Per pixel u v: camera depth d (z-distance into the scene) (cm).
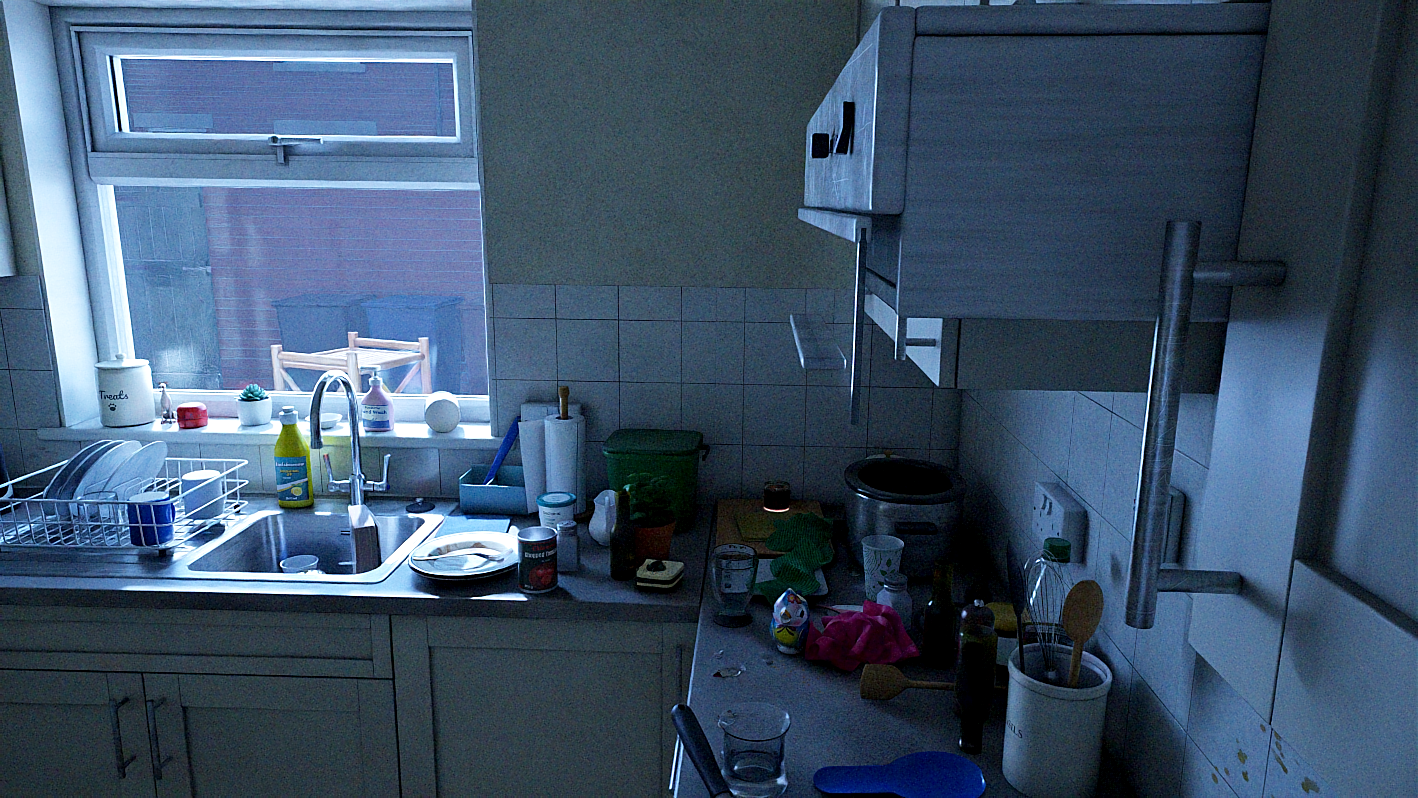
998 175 39.5
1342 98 32.7
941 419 223.9
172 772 188.6
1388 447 31.1
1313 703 33.6
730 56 209.6
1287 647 35.3
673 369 224.6
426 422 231.9
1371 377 32.0
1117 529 126.4
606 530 199.3
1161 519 37.9
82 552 196.8
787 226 216.9
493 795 187.2
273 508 224.0
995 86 38.8
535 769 185.5
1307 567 34.1
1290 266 35.5
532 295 222.5
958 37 38.5
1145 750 116.6
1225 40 38.0
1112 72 38.4
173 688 184.6
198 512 209.9
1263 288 37.3
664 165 215.3
